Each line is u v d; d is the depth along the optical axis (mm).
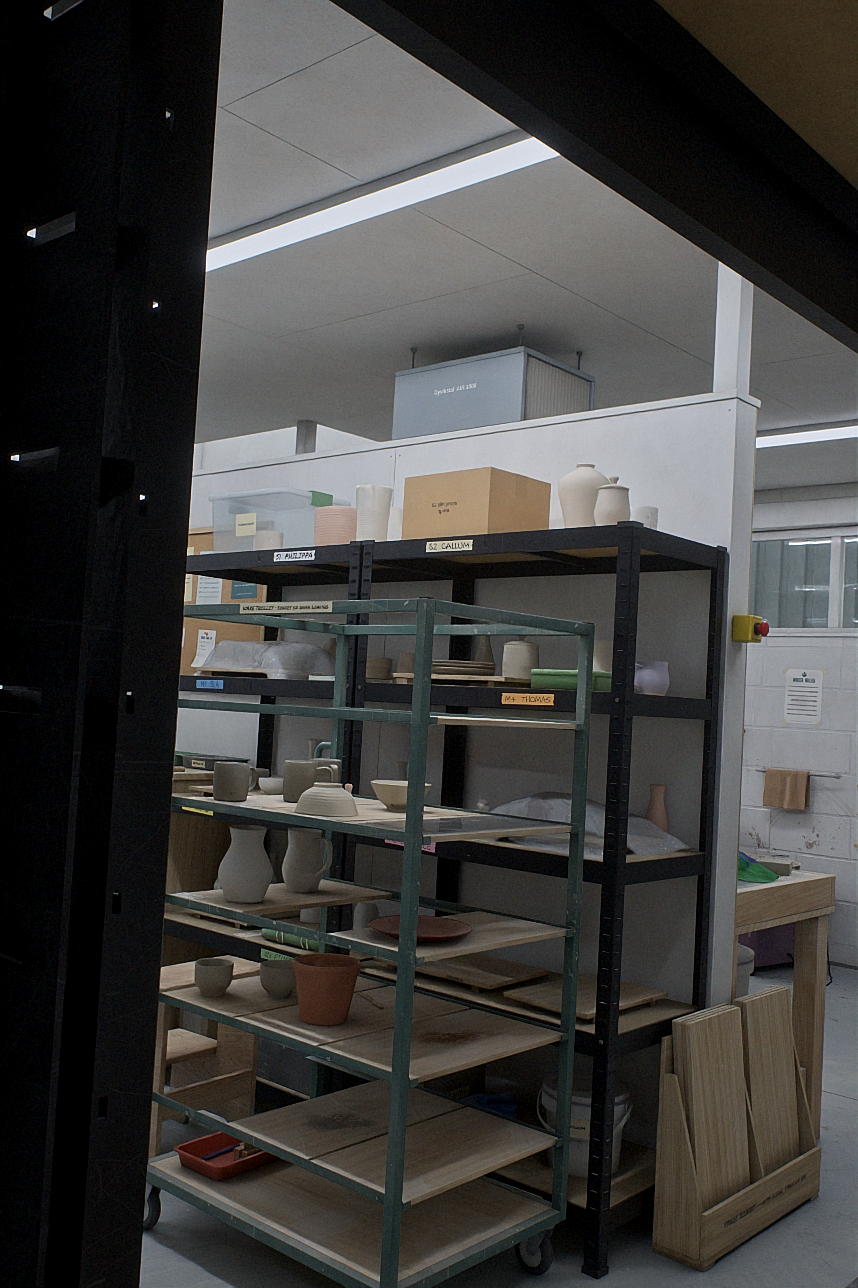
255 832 2741
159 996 2753
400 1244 2397
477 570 3576
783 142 398
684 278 3546
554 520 3421
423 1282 2260
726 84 364
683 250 3335
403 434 4339
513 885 3423
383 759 3806
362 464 3971
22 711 187
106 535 185
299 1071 3329
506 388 4029
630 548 2696
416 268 3585
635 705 2715
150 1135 3007
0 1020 182
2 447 195
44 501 184
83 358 180
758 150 405
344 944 2364
